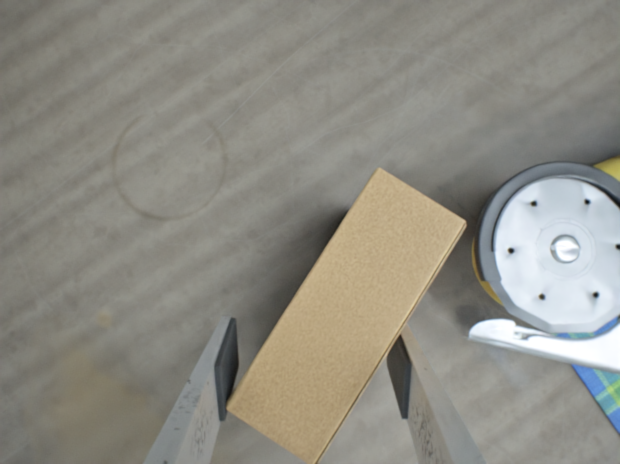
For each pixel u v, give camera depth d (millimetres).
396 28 244
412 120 239
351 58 243
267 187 238
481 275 187
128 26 248
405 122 239
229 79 244
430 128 239
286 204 237
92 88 245
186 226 237
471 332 185
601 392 223
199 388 126
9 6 250
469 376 227
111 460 227
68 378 231
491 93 240
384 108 240
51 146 242
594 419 223
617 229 187
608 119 237
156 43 246
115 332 232
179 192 238
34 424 229
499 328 184
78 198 239
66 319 234
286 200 237
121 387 230
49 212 239
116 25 248
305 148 239
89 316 233
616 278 185
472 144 238
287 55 244
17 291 235
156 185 239
